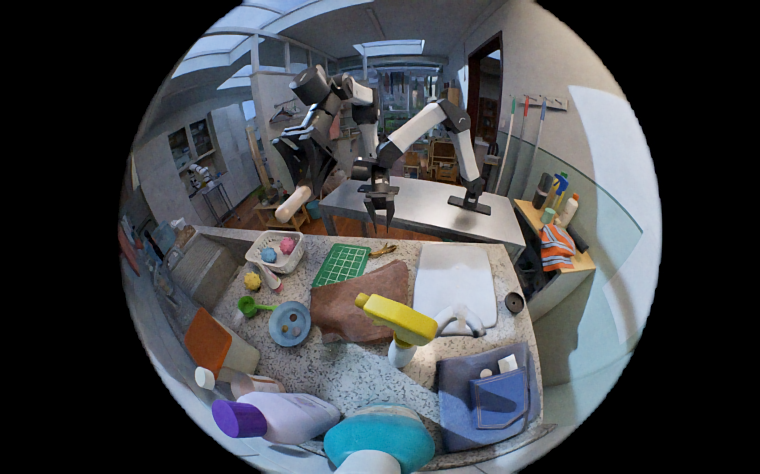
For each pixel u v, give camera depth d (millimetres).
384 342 302
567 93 336
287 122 1644
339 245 539
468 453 87
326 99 243
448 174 2854
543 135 673
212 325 185
